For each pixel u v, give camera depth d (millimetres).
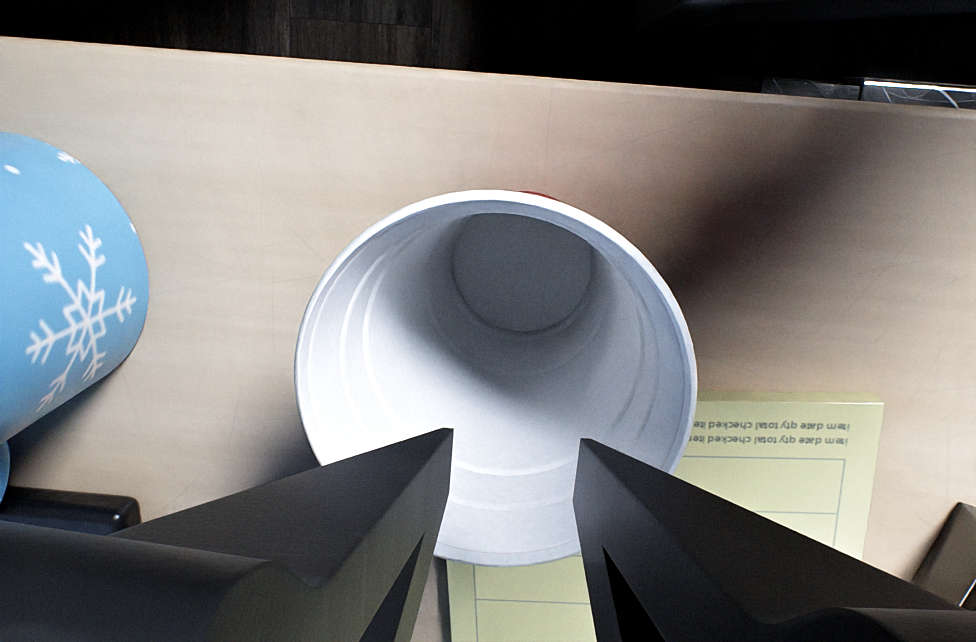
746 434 249
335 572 53
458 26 921
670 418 148
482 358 231
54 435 289
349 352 164
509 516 166
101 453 289
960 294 236
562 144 234
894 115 222
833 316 243
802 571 60
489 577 278
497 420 201
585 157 235
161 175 251
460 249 247
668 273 244
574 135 233
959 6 739
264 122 242
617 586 85
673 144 231
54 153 245
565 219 136
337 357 159
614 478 86
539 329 253
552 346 238
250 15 943
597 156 234
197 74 239
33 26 975
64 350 221
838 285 239
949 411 249
